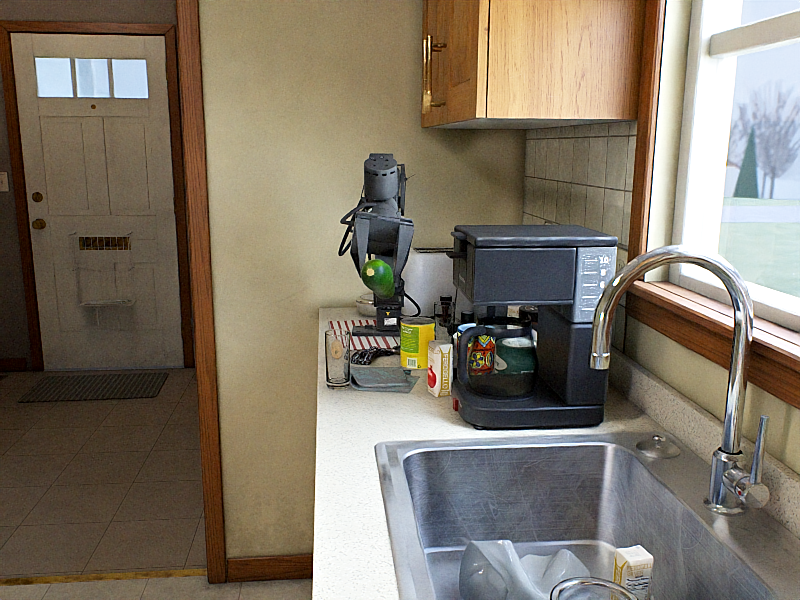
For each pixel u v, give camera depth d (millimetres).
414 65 2100
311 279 2201
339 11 2049
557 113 1376
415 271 2017
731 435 962
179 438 3542
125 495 2962
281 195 2139
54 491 2992
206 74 2048
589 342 1240
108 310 4551
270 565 2373
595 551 1203
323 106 2098
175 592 2321
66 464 3246
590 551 1203
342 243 1452
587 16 1344
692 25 1286
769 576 834
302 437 2304
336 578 828
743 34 1161
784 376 952
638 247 1382
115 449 3409
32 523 2738
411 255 2022
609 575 1136
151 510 2841
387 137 2135
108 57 4244
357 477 1082
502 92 1358
